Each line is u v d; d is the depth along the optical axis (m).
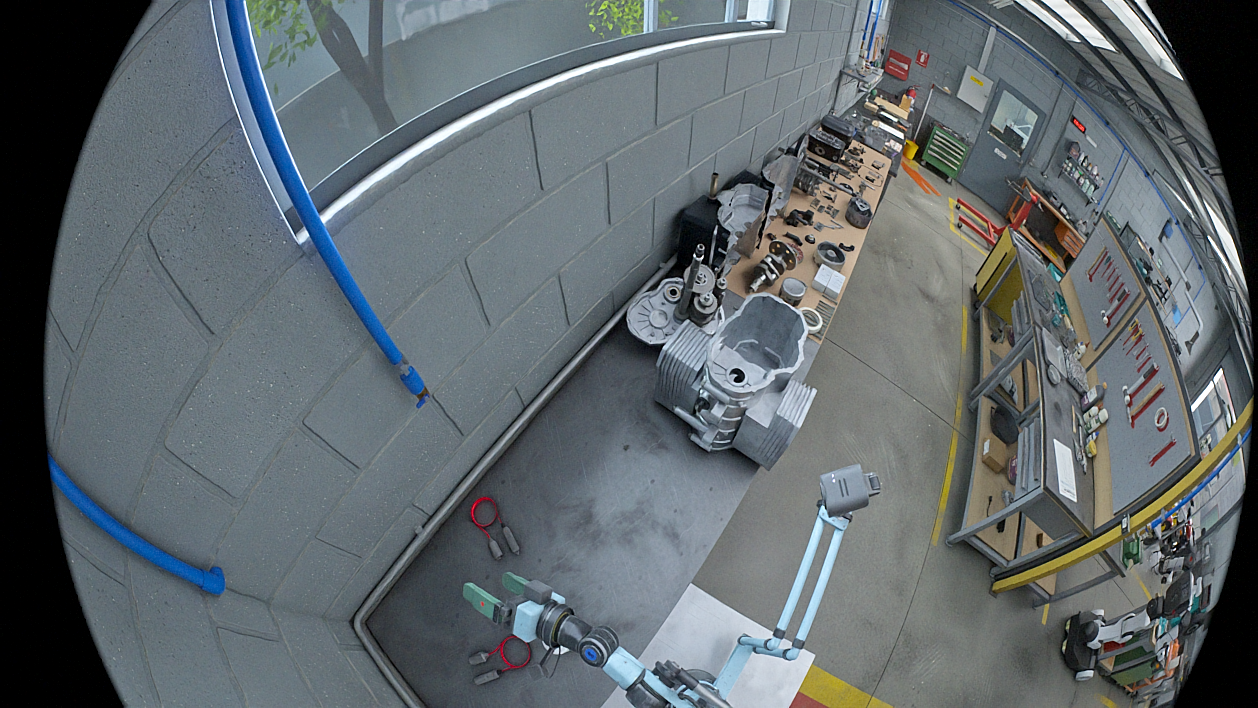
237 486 0.335
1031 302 1.699
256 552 0.385
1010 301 2.511
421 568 0.842
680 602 0.890
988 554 1.561
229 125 0.165
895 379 2.415
